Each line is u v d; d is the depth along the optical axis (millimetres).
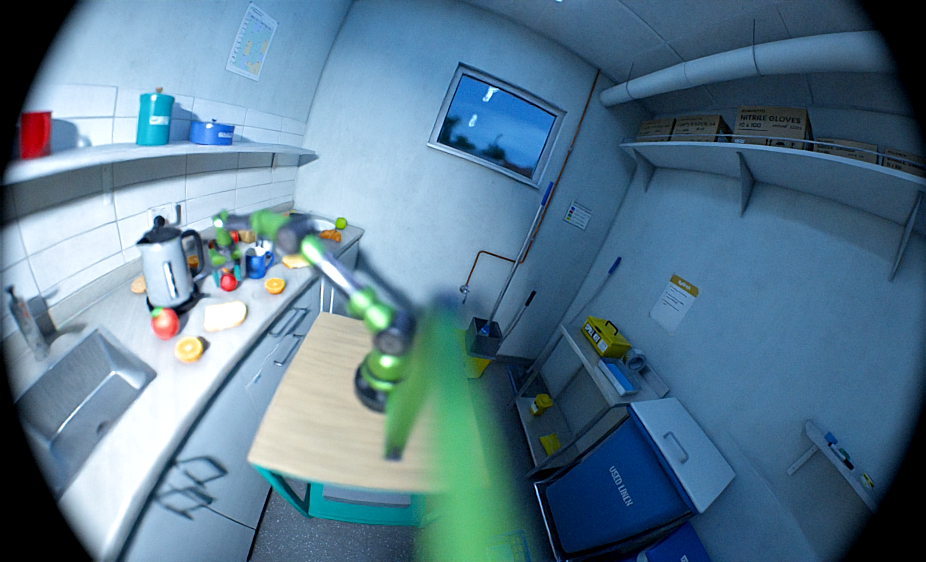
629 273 1412
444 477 83
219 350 368
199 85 349
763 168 503
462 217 1543
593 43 949
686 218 1038
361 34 958
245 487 370
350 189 1373
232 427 373
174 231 331
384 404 494
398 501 660
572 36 971
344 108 1154
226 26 304
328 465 335
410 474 391
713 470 403
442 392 131
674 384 870
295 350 811
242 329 457
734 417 513
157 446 124
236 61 441
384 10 904
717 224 834
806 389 264
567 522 697
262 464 266
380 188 1399
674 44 611
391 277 1659
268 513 472
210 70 358
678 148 898
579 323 1774
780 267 486
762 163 487
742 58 318
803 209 380
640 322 1221
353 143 1257
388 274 1647
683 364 863
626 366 1053
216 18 248
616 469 646
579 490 749
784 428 289
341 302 1422
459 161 1391
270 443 309
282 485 344
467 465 91
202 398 263
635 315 1274
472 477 86
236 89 521
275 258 798
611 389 878
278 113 850
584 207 1602
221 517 219
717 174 839
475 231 1592
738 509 279
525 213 1577
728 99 669
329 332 675
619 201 1608
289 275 751
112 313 188
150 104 178
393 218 1490
